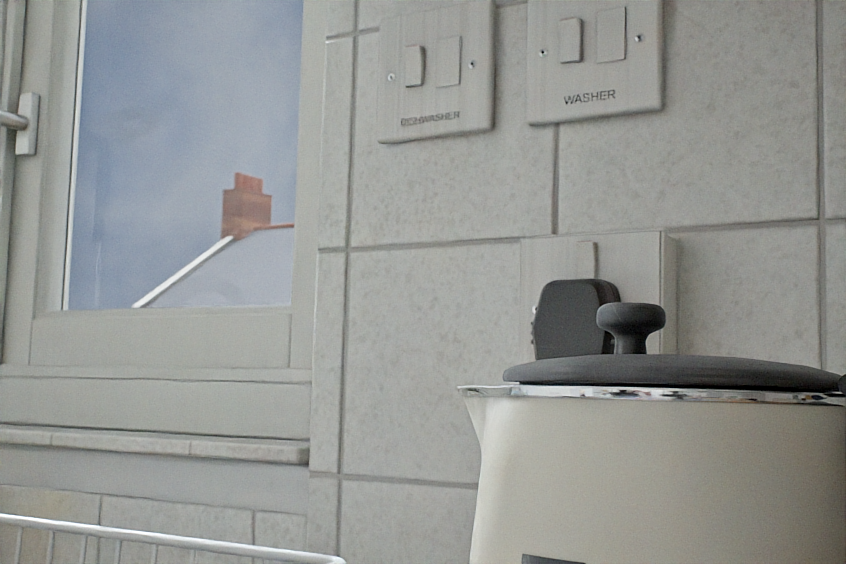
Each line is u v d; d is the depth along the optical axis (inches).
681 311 23.46
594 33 24.84
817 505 12.06
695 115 23.77
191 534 30.26
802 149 22.47
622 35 24.39
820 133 22.37
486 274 26.14
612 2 24.68
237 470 30.01
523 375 13.33
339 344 28.23
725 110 23.42
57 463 33.93
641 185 24.26
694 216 23.53
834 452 12.44
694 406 12.05
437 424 26.41
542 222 25.47
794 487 11.97
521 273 24.09
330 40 29.53
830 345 21.76
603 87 24.57
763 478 11.88
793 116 22.64
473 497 25.67
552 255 23.73
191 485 30.86
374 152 28.29
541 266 23.85
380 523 26.98
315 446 28.29
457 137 26.97
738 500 11.78
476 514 14.22
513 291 25.70
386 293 27.63
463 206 26.67
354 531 27.37
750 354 22.58
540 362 13.52
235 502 29.93
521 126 26.04
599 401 12.41
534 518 12.63
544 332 22.53
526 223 25.69
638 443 12.08
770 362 12.80
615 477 12.09
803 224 22.36
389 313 27.51
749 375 12.12
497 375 25.69
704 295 23.23
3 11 42.77
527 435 13.04
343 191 28.69
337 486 27.82
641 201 24.22
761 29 23.20
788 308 22.26
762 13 23.22
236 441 30.77
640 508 11.90
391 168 27.94
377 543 26.96
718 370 12.14
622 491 12.02
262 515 28.98
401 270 27.46
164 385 35.85
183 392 35.37
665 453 11.96
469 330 26.22
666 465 11.93
